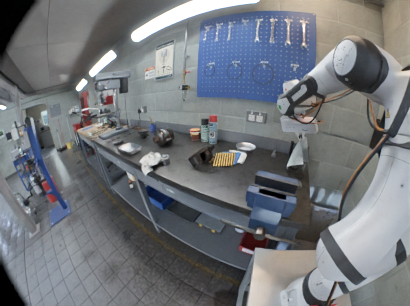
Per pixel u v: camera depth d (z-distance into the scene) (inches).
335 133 34.52
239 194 25.36
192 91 47.81
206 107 48.38
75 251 27.64
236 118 45.78
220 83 41.50
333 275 4.78
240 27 30.79
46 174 31.87
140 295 25.38
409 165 3.32
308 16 22.00
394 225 3.51
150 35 42.99
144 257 38.92
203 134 47.28
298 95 16.02
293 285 11.74
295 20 24.16
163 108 56.69
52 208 38.55
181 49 41.79
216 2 24.32
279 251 18.55
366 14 13.64
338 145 35.37
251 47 32.91
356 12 15.01
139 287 27.83
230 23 30.10
